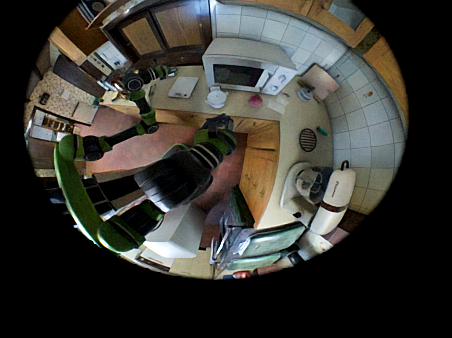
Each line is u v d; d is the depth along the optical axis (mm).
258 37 413
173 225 381
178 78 624
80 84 676
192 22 398
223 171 1148
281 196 291
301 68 552
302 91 504
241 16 281
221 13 276
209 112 523
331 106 445
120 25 244
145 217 112
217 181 1088
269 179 429
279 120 486
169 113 705
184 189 83
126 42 454
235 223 345
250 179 696
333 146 373
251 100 473
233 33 420
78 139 131
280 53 358
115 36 307
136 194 273
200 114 533
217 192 1013
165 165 100
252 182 637
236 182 1068
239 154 1236
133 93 261
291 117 489
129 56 594
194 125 1131
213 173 1141
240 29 380
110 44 355
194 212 712
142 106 346
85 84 762
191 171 110
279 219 220
